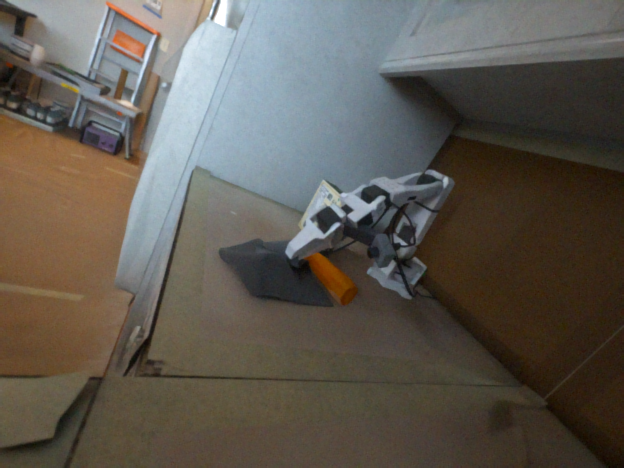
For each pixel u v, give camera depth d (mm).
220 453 167
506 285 567
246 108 612
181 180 640
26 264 1197
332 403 241
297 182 738
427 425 279
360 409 252
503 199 619
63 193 1758
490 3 451
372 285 550
